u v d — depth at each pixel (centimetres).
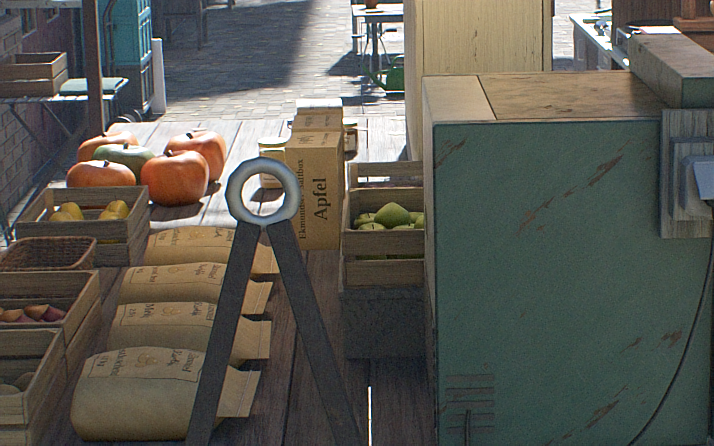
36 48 941.7
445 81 274.6
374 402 278.4
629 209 240.8
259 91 1218.5
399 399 279.8
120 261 364.7
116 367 262.6
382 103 1115.7
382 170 366.3
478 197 238.7
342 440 233.5
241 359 284.7
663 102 252.4
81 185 405.8
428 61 365.8
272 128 529.9
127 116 1039.6
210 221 406.6
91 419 256.5
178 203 421.0
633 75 279.4
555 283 243.0
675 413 249.8
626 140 238.0
